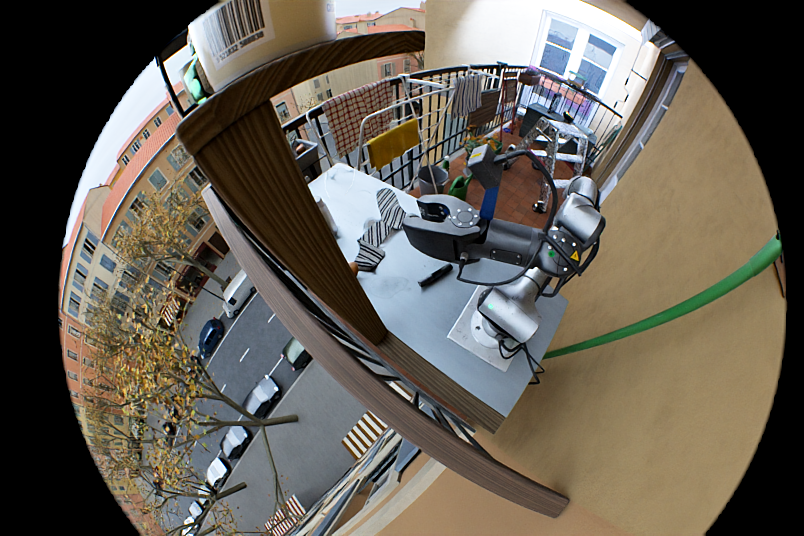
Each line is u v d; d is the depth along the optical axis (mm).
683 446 93
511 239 290
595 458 255
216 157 52
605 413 316
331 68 56
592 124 1951
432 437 273
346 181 661
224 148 52
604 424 298
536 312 366
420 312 511
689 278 219
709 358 116
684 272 239
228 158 58
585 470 255
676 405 151
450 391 454
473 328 478
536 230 286
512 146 1993
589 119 2010
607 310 546
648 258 413
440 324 503
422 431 276
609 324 496
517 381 460
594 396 388
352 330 1353
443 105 3386
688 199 234
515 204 1743
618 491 152
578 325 697
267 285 345
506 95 1548
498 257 315
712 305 136
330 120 702
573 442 347
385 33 52
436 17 1436
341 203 624
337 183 658
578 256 257
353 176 669
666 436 137
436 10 1269
